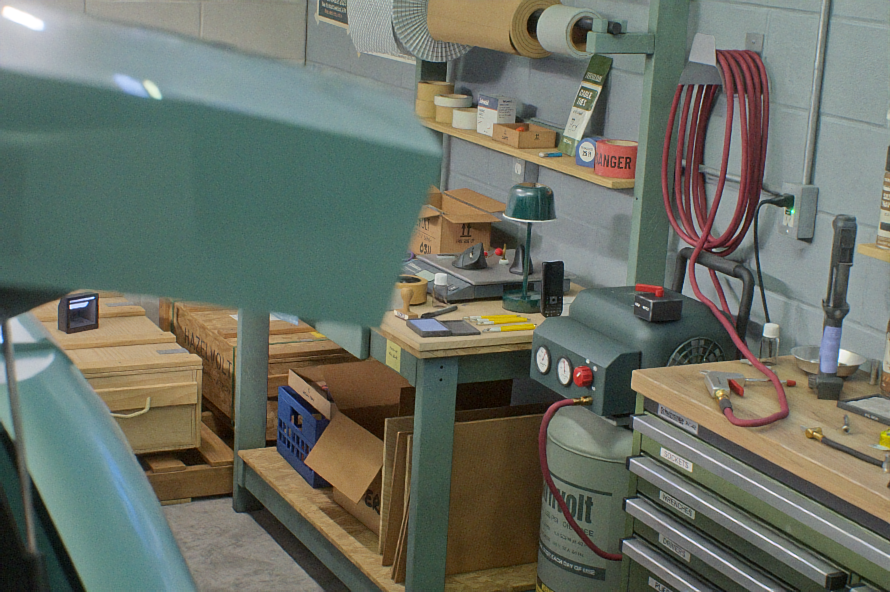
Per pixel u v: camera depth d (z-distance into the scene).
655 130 3.789
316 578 4.449
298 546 4.659
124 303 5.547
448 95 4.695
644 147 3.794
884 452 2.800
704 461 2.976
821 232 3.439
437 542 3.800
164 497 4.896
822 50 3.382
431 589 3.824
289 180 0.597
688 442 3.043
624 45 3.696
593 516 3.475
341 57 5.630
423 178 0.622
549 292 3.880
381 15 4.423
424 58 4.438
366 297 0.627
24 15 0.617
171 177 0.576
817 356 3.314
